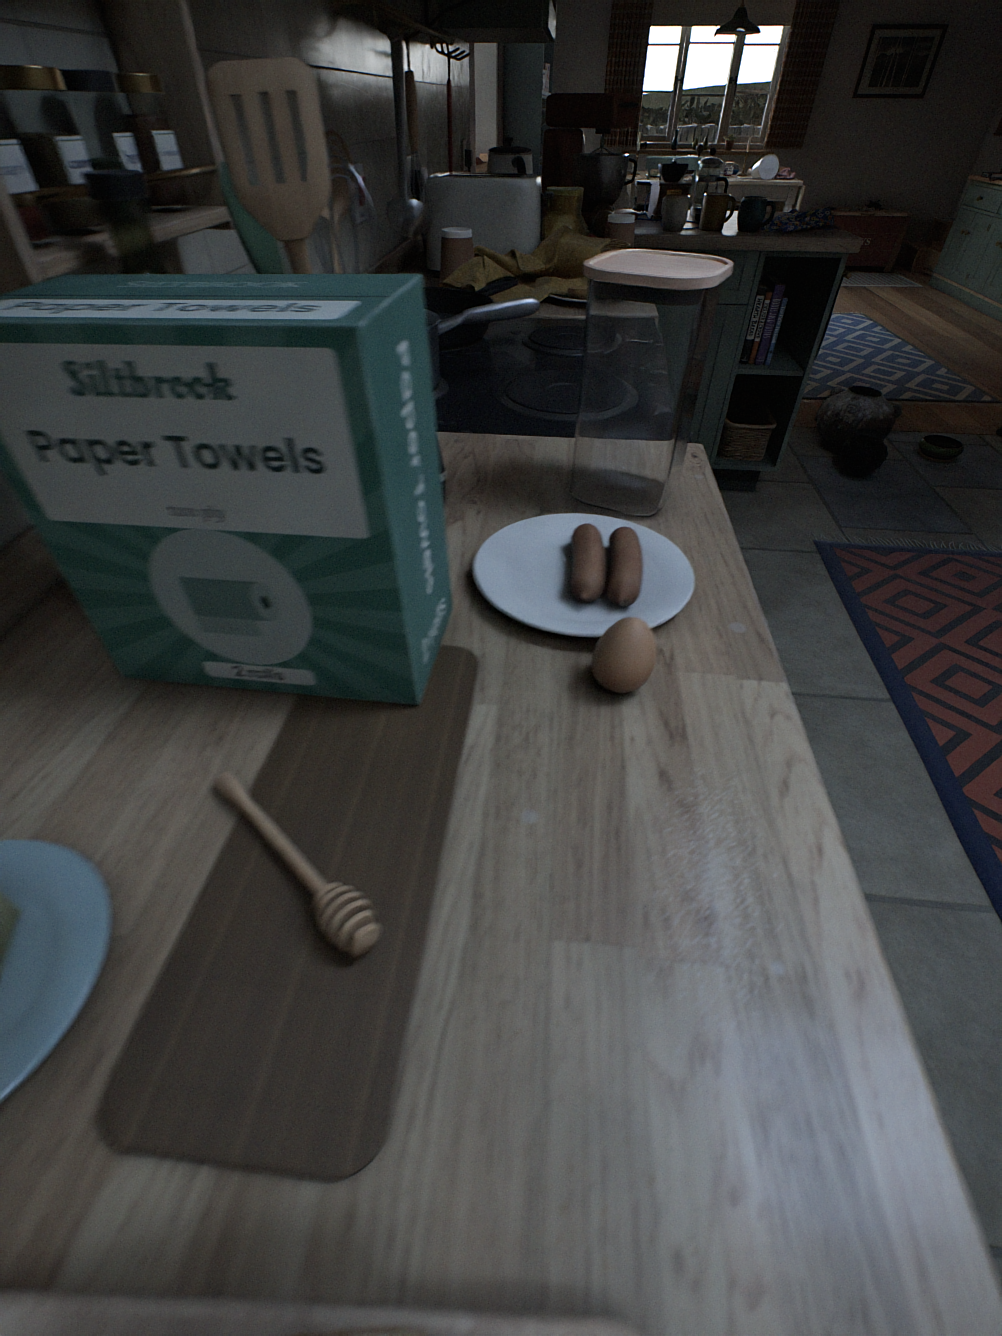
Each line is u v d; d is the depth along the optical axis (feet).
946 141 19.126
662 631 1.604
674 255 1.828
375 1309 0.662
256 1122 0.816
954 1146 3.222
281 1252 0.733
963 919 4.124
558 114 6.790
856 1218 0.758
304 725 1.337
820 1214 0.761
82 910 0.995
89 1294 0.671
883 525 8.005
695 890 1.075
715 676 1.478
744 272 6.830
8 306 1.016
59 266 1.388
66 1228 0.748
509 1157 0.801
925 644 6.200
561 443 2.494
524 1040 0.901
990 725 5.397
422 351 1.169
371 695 1.368
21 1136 0.814
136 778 1.247
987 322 15.624
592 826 1.169
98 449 1.061
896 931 4.062
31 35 1.555
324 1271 0.722
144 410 1.000
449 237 4.276
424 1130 0.821
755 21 18.129
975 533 7.888
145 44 1.804
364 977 0.952
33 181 1.385
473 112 8.204
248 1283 0.714
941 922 4.108
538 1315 0.661
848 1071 0.874
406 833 1.140
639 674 1.350
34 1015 0.889
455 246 4.296
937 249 19.621
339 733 1.321
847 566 7.253
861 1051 0.892
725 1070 0.874
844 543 7.643
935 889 4.281
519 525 1.904
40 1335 0.641
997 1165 3.165
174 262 2.179
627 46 18.190
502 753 1.300
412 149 4.154
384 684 1.338
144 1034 0.892
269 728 1.348
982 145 19.053
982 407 11.180
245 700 1.411
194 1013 0.913
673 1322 0.693
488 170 5.607
